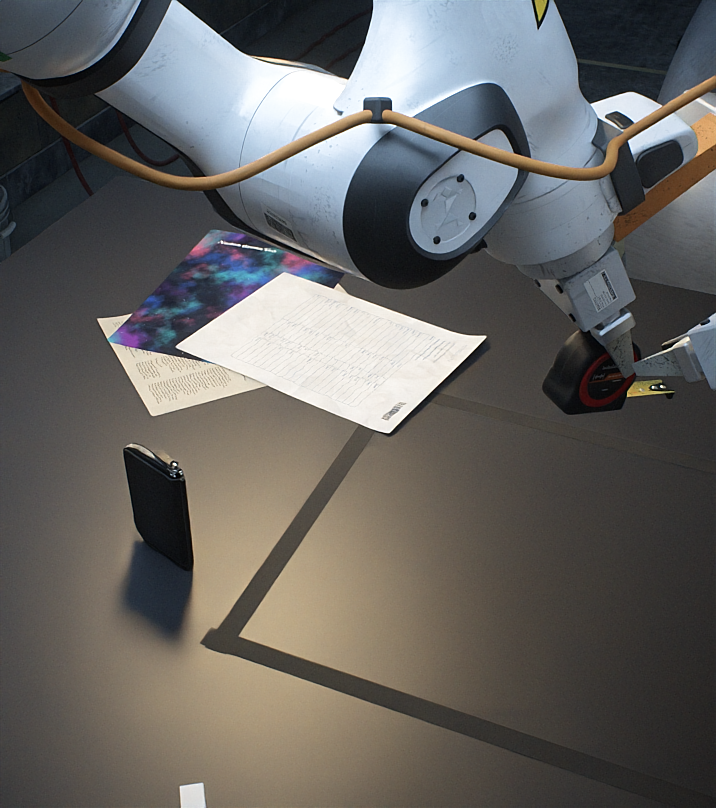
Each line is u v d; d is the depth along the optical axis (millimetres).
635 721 952
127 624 1040
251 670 997
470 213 594
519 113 609
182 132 630
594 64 4407
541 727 948
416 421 1274
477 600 1061
